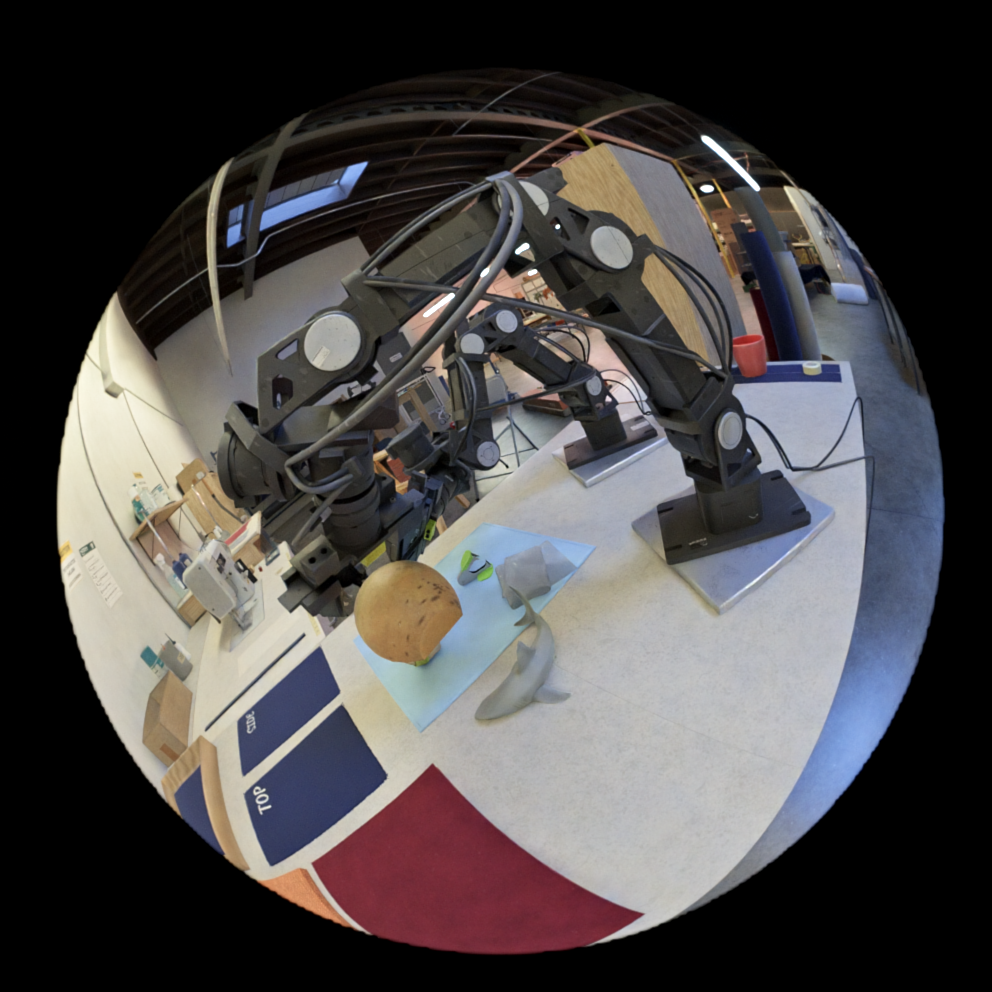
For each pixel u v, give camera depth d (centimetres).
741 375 81.6
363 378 27.7
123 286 169.1
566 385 52.2
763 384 72.1
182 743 53.0
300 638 75.2
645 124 431.7
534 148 509.0
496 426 276.7
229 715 60.6
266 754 46.2
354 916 15.6
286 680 63.8
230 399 574.9
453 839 25.5
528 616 49.1
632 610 43.2
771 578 35.1
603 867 19.2
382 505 38.3
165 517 182.3
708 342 97.8
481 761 34.5
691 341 98.3
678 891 13.2
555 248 24.0
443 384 902.9
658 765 25.8
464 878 21.1
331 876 22.2
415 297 23.3
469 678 45.9
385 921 15.6
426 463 57.5
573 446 86.4
